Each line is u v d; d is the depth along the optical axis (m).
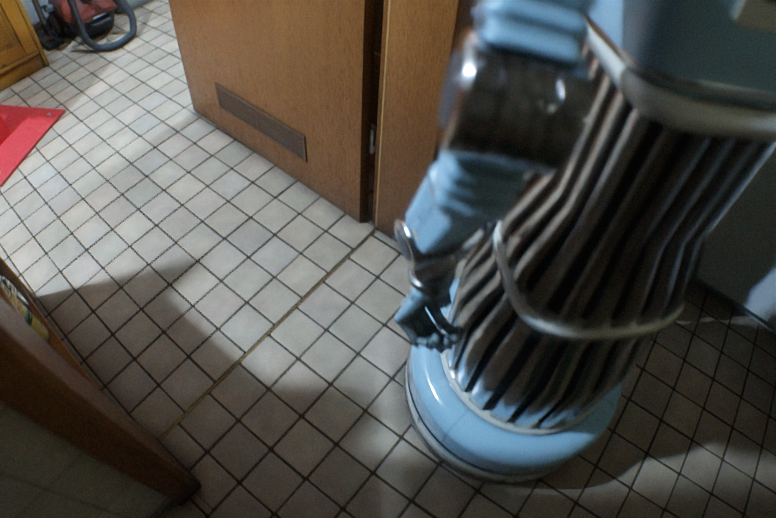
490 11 0.285
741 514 0.988
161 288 1.289
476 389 0.847
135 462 0.719
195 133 1.683
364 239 1.439
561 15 0.281
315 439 1.080
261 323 1.250
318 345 1.225
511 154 0.317
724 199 0.481
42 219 1.406
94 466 0.671
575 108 0.294
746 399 1.179
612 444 1.102
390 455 1.070
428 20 0.880
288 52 1.170
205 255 1.366
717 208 0.493
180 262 1.346
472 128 0.302
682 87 0.379
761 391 1.195
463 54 0.299
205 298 1.282
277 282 1.329
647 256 0.544
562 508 1.007
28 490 0.559
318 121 1.276
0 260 1.058
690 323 1.327
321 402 1.135
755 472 1.052
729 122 0.379
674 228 0.512
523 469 0.890
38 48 1.881
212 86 1.538
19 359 0.429
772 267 1.155
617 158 0.455
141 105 1.779
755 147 0.413
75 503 0.669
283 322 1.257
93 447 0.604
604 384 0.723
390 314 1.293
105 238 1.378
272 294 1.305
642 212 0.520
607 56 0.430
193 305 1.267
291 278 1.340
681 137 0.430
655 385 1.203
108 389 1.100
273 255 1.382
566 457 0.876
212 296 1.287
